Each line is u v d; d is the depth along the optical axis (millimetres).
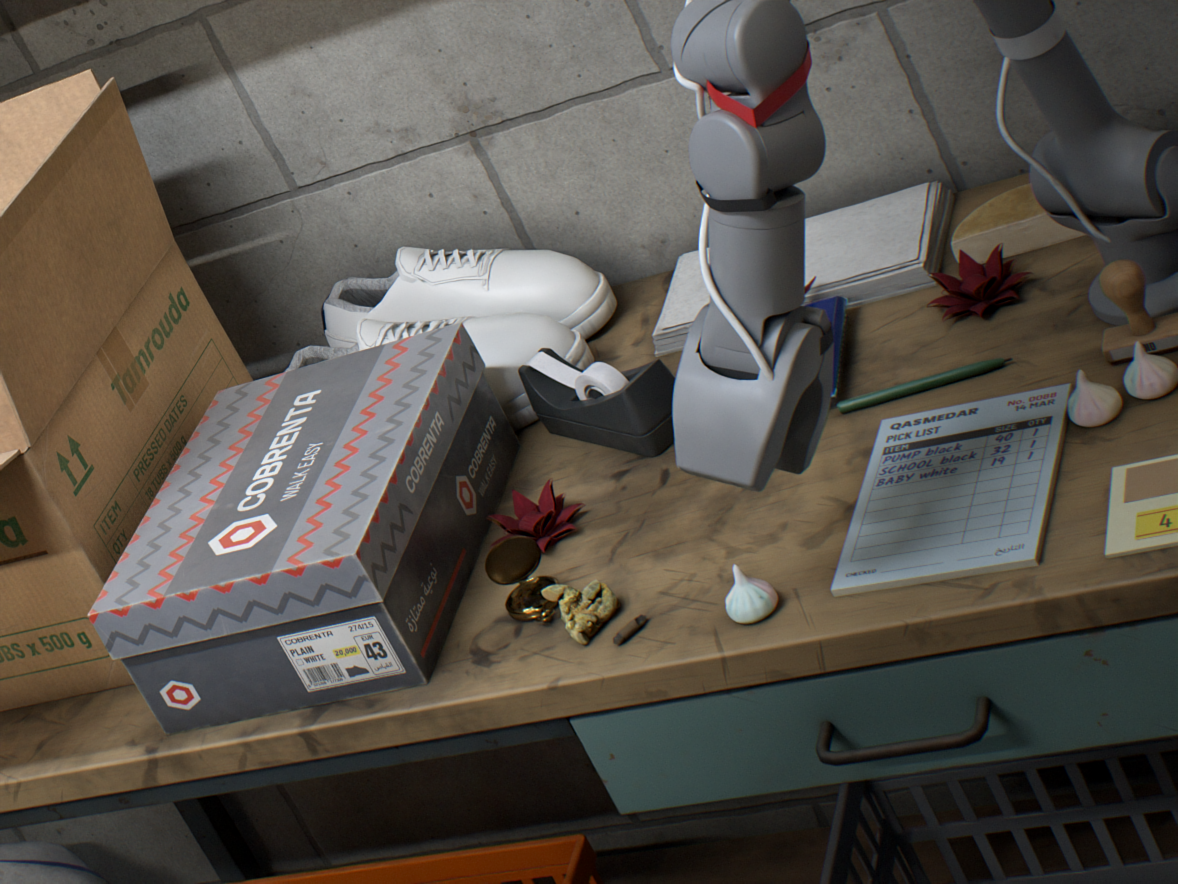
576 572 1954
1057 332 1904
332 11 2346
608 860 2692
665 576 1885
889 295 2081
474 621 1968
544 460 2139
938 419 1871
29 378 2085
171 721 2046
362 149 2410
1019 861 2378
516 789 2753
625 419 2046
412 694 1921
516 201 2372
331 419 2105
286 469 2065
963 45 2122
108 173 2248
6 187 2416
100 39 2465
